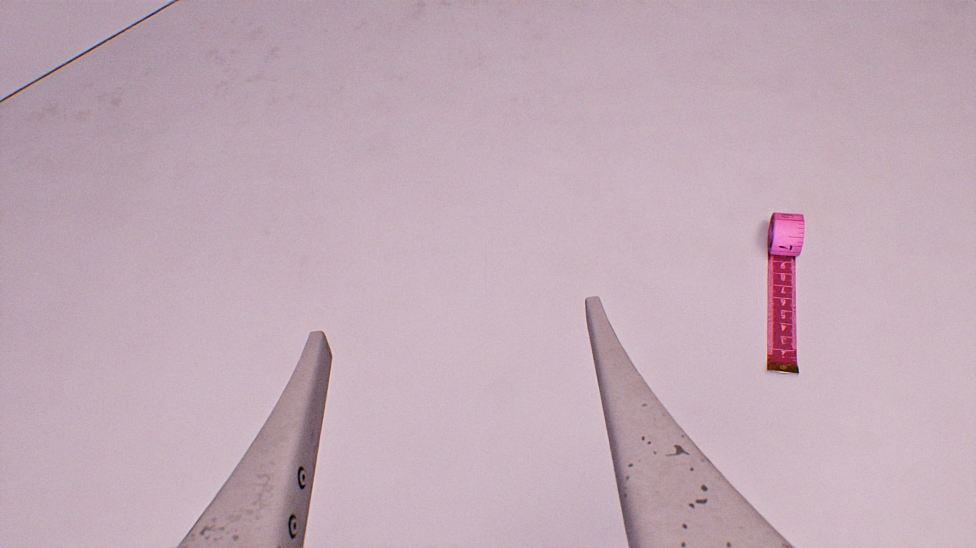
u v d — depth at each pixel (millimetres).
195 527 159
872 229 574
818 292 553
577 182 628
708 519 145
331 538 502
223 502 163
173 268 630
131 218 663
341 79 721
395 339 573
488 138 663
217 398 564
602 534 484
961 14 673
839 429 501
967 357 516
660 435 162
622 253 588
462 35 732
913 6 684
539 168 640
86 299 624
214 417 557
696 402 521
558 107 672
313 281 608
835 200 590
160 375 580
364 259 613
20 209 683
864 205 585
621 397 172
